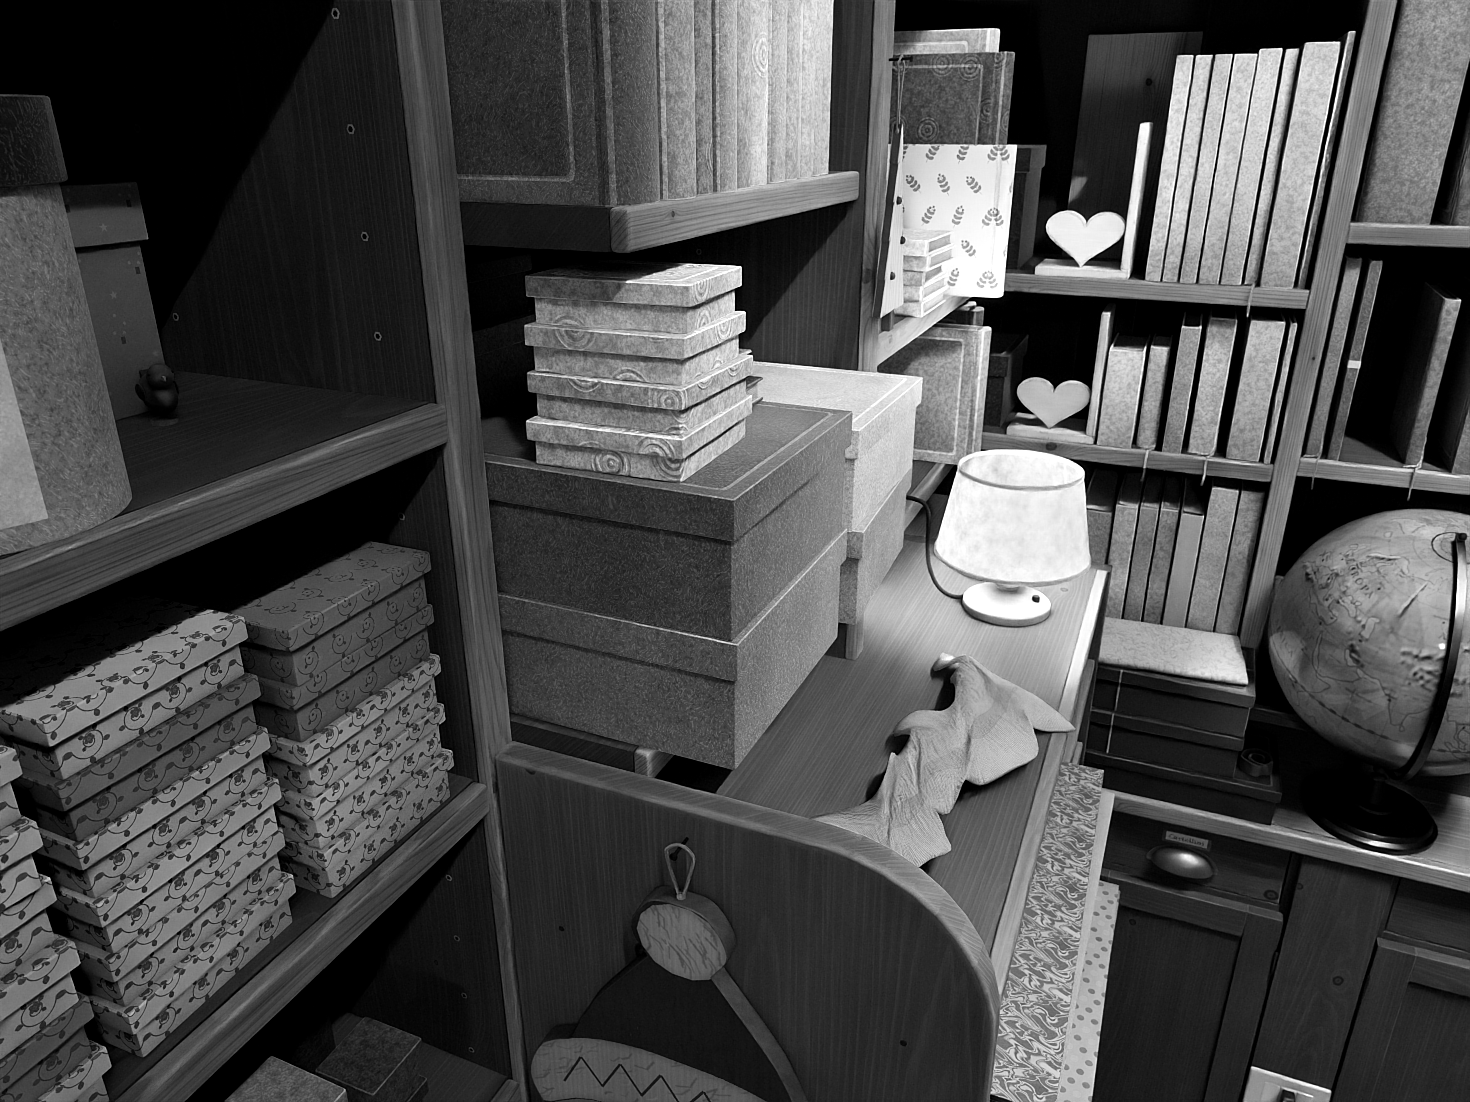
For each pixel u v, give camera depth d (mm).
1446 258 1601
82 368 471
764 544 734
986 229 1363
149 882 551
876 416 921
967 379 1496
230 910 615
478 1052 931
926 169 1367
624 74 608
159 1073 560
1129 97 1677
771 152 841
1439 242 1361
